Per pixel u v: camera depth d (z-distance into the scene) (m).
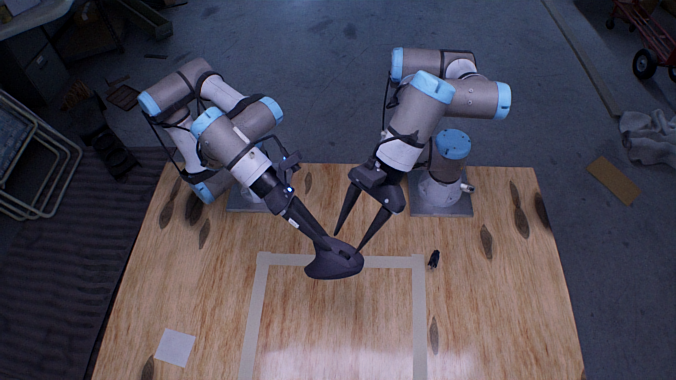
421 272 0.931
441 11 3.145
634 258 1.687
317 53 2.833
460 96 0.562
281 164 0.602
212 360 0.829
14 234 1.997
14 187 2.227
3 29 1.965
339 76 2.645
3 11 1.966
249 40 3.013
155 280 0.956
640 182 1.960
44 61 2.621
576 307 1.577
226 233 1.032
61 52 3.241
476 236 0.981
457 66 0.696
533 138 2.203
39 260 1.873
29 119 2.239
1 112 1.907
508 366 0.779
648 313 1.513
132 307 0.913
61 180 2.225
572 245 1.764
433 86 0.480
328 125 2.355
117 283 1.770
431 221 1.017
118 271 1.813
